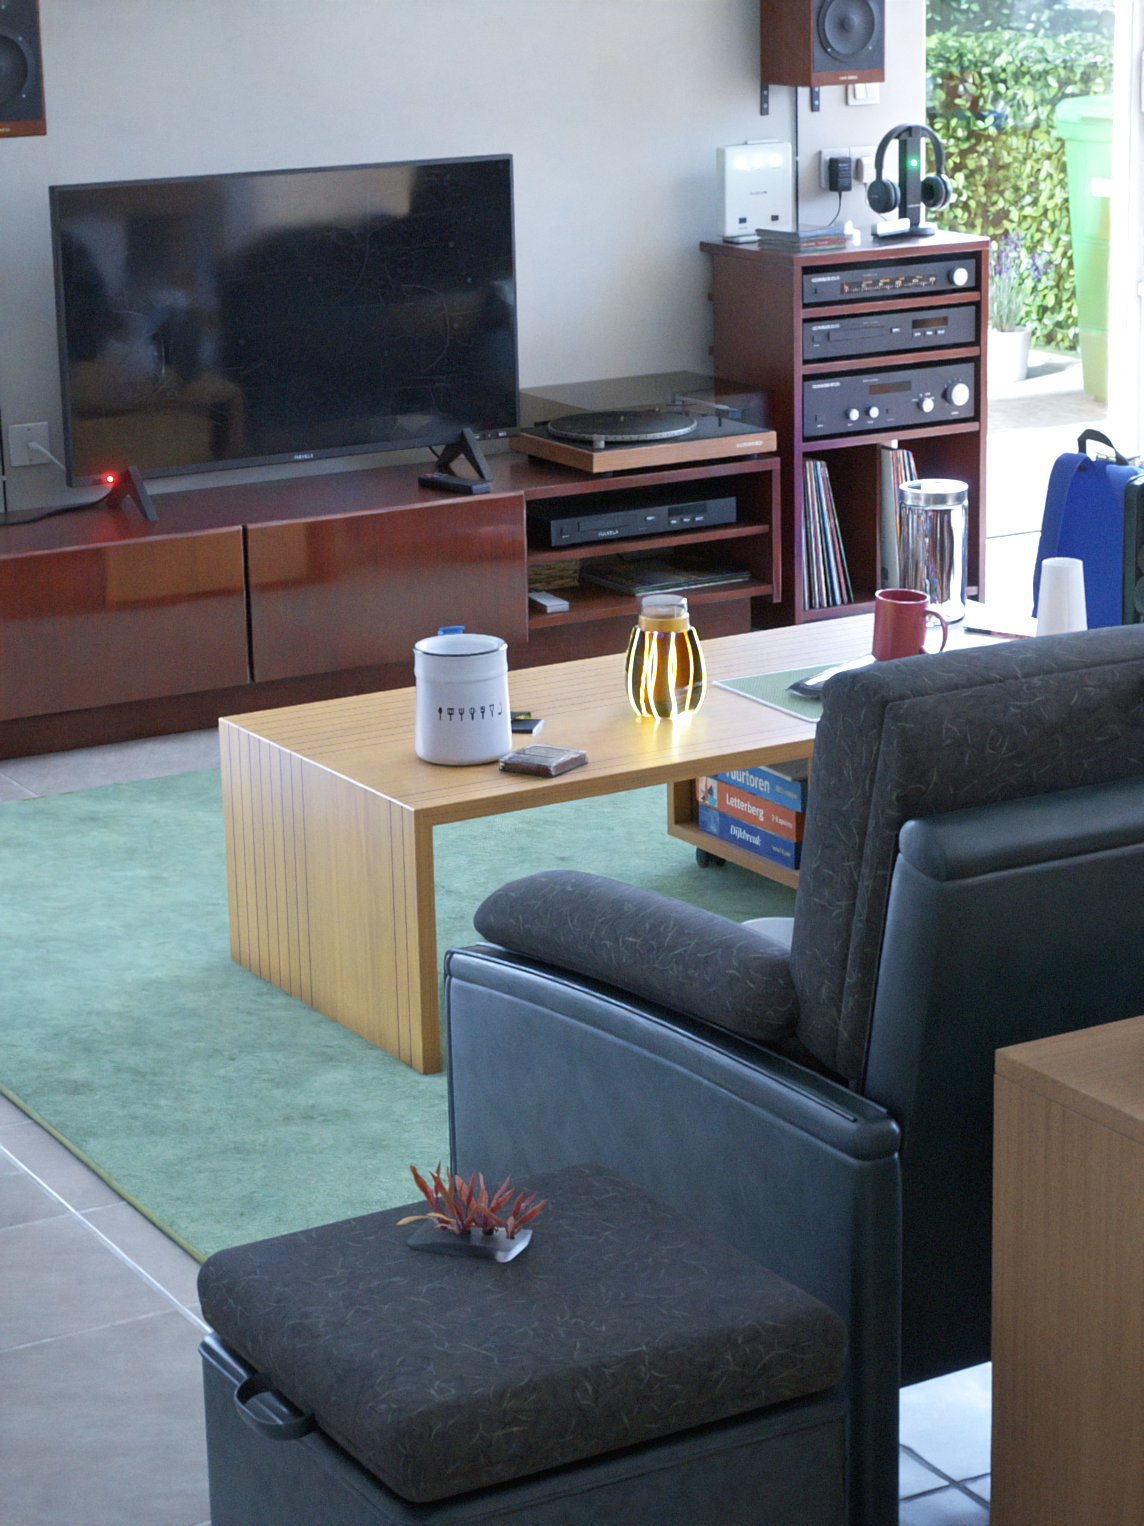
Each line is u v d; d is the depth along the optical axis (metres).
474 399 6.791
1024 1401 2.886
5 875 5.521
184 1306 3.891
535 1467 2.665
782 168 7.129
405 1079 4.557
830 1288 2.984
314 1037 4.735
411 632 6.542
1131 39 7.926
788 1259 3.039
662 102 7.076
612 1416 2.685
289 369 6.576
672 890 5.364
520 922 3.426
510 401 6.833
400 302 6.663
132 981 4.988
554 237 7.018
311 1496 2.776
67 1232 4.107
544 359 7.068
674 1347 2.728
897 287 7.015
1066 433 8.080
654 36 7.033
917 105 7.393
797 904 3.059
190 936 5.185
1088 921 2.946
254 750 4.903
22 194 6.431
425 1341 2.739
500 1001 3.473
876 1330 2.961
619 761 4.706
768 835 5.241
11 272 6.454
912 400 7.095
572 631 6.829
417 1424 2.613
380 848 4.596
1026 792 2.957
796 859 5.190
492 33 6.848
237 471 6.776
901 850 2.880
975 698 2.914
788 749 4.789
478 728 4.683
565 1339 2.739
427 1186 2.951
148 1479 3.475
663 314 7.188
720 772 4.737
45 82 6.407
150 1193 4.198
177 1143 4.357
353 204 6.568
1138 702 2.985
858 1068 3.011
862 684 2.914
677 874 5.434
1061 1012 2.977
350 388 6.650
